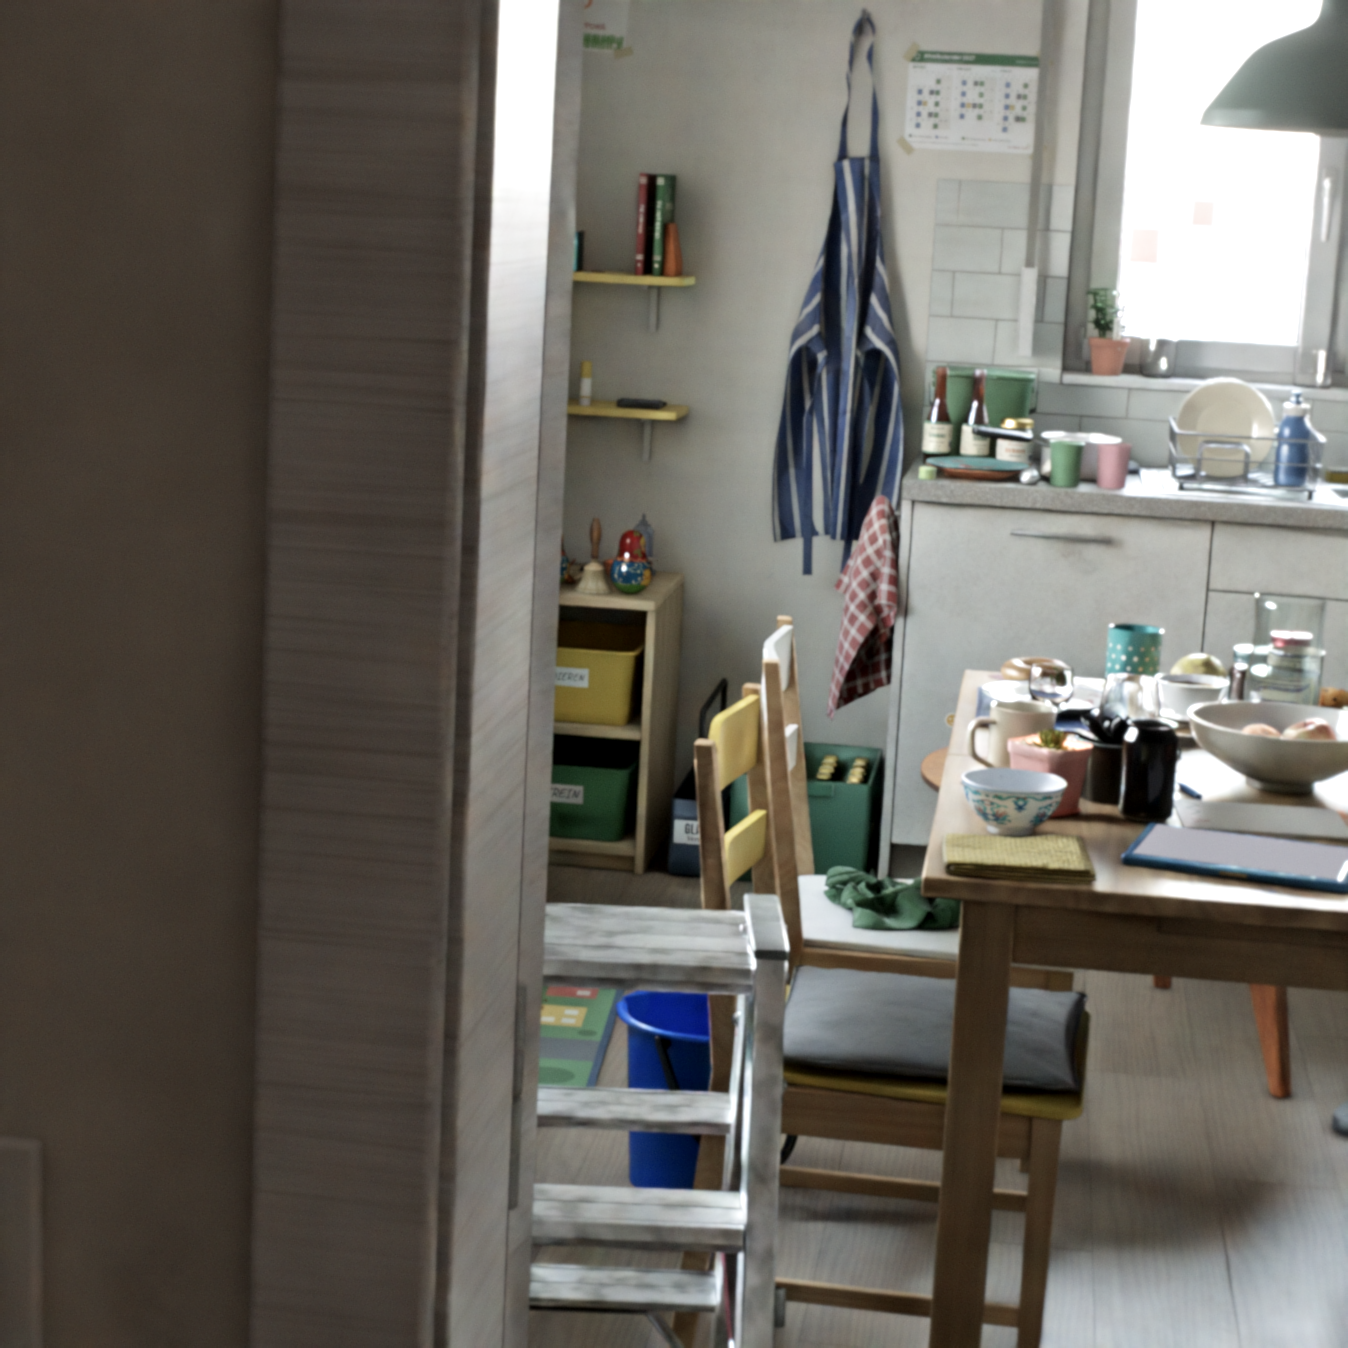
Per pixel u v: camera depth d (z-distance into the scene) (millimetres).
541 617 1017
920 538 5371
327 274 816
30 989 887
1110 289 5898
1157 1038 4777
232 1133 885
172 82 826
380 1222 868
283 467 828
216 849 869
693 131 5868
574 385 6005
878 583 5427
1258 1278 3716
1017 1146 3063
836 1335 3464
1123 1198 3994
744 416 5963
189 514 850
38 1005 887
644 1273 2912
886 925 3742
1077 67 5728
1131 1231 3866
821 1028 3164
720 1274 2822
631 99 5875
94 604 860
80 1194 897
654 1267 3653
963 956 2934
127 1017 883
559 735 6082
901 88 5788
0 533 860
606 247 5940
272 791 848
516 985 959
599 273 5771
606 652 5664
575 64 989
